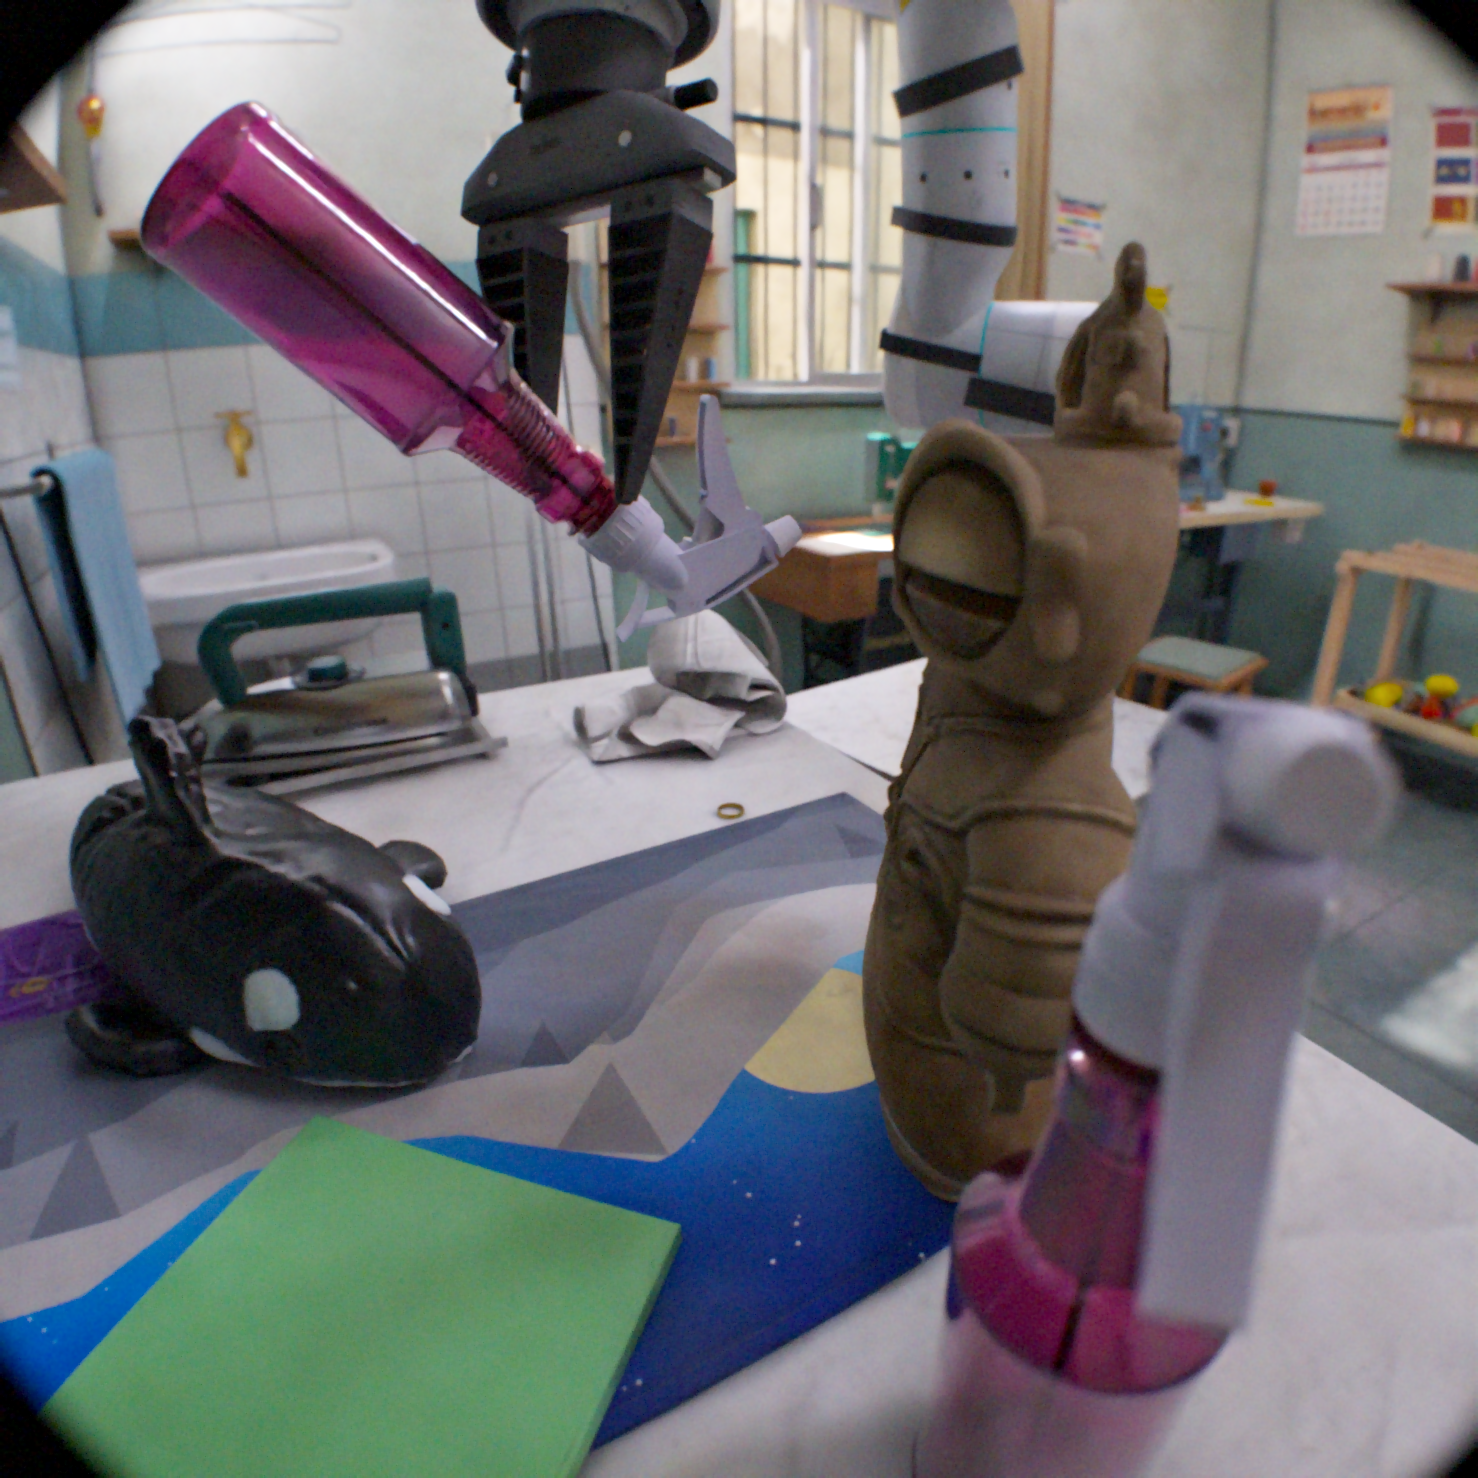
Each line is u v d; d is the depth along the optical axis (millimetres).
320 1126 344
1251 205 2827
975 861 239
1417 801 2437
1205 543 2597
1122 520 210
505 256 342
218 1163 334
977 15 620
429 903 399
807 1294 291
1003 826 232
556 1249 296
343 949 357
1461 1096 1374
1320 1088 376
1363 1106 364
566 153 304
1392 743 2850
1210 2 2427
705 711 751
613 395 325
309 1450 225
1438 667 2705
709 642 755
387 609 693
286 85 1444
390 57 1513
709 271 1942
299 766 671
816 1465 240
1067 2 2097
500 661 2072
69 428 1283
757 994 442
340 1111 365
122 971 383
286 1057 360
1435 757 2737
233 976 362
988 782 247
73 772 703
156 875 381
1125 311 227
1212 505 2623
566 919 504
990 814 239
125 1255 289
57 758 962
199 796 403
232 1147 342
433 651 719
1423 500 2633
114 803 452
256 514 1696
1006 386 758
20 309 1030
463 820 625
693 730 745
